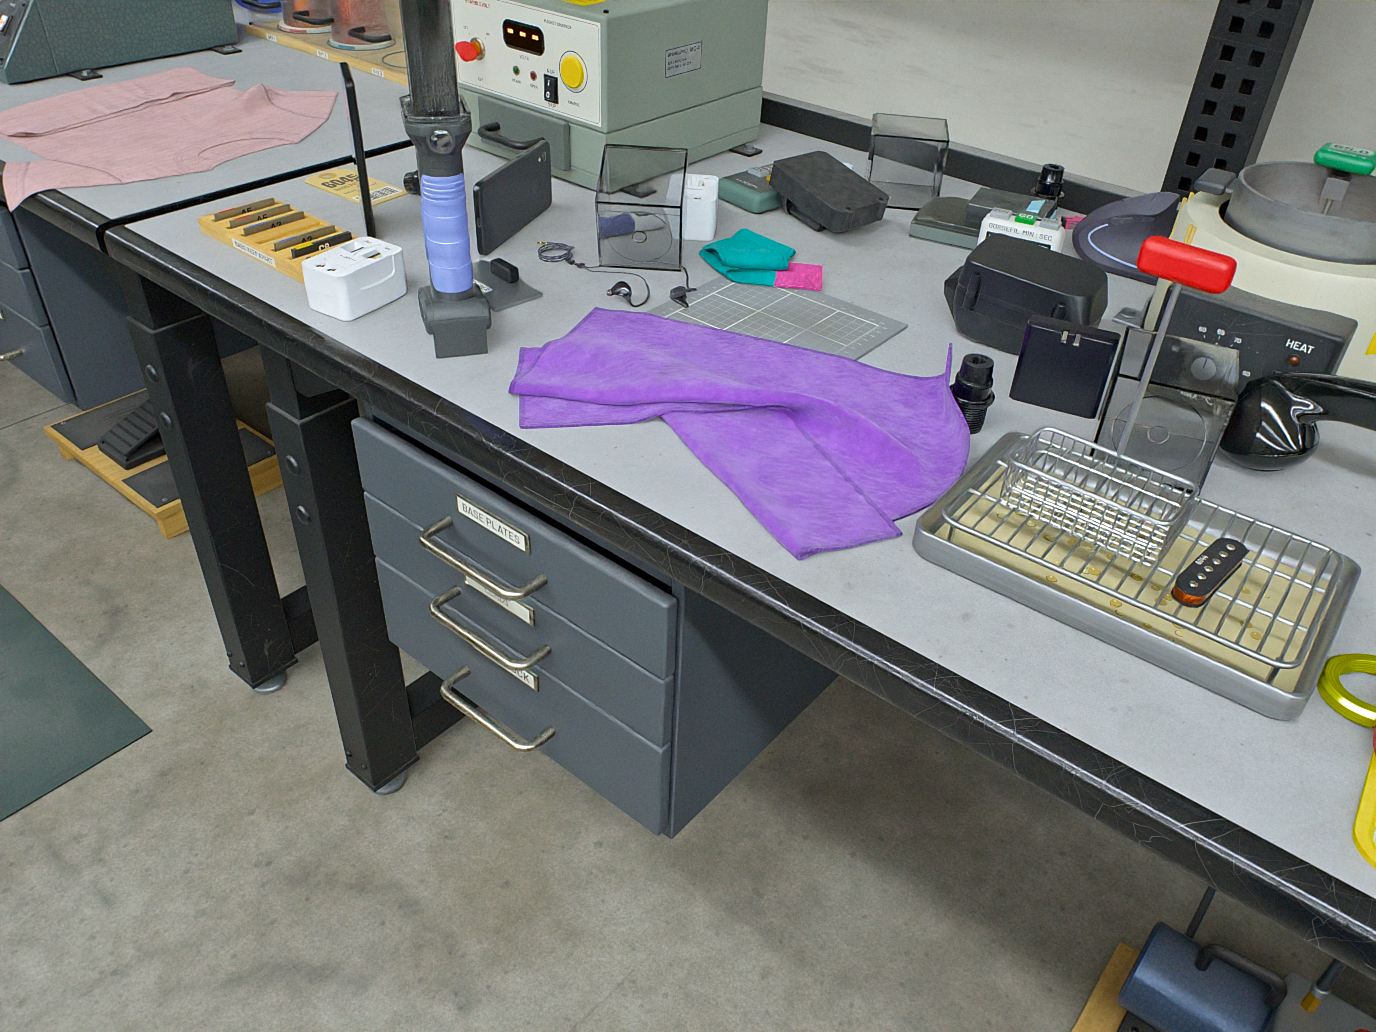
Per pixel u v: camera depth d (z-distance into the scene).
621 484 0.710
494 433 0.754
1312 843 0.503
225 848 1.371
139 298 1.195
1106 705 0.568
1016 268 0.857
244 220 0.990
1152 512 0.706
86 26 1.373
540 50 1.089
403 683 1.365
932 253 1.048
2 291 1.344
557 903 1.330
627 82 1.078
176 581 1.775
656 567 0.682
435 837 1.399
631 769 0.868
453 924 1.300
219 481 1.356
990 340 0.885
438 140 0.737
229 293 0.911
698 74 1.158
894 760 1.539
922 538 0.650
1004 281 0.852
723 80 1.196
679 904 1.336
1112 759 0.539
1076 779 0.536
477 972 1.253
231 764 1.478
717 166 1.222
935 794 1.493
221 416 1.320
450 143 0.741
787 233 1.072
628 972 1.261
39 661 1.611
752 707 0.930
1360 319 0.763
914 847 1.421
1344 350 0.750
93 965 1.238
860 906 1.346
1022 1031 1.226
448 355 0.835
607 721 0.858
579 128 1.104
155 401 1.290
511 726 0.973
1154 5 1.165
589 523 0.707
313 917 1.299
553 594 0.824
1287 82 1.118
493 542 0.847
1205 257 0.564
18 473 1.996
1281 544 0.667
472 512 0.842
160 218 1.029
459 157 0.765
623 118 1.095
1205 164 1.076
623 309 0.918
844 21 1.404
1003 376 0.854
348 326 0.871
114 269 1.210
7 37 1.328
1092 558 0.663
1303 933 0.490
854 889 1.365
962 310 0.885
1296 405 0.719
